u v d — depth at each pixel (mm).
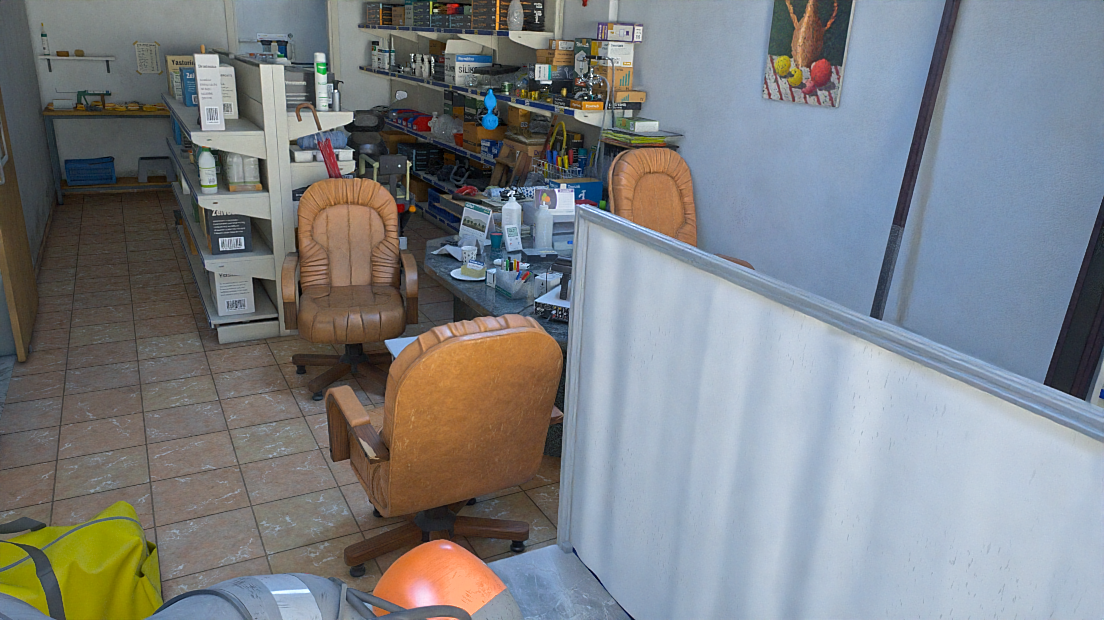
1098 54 2695
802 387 1046
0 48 5297
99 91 7794
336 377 3982
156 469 3251
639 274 1353
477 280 3456
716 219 4555
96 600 2267
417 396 2162
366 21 8873
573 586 1597
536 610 1525
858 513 986
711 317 1192
